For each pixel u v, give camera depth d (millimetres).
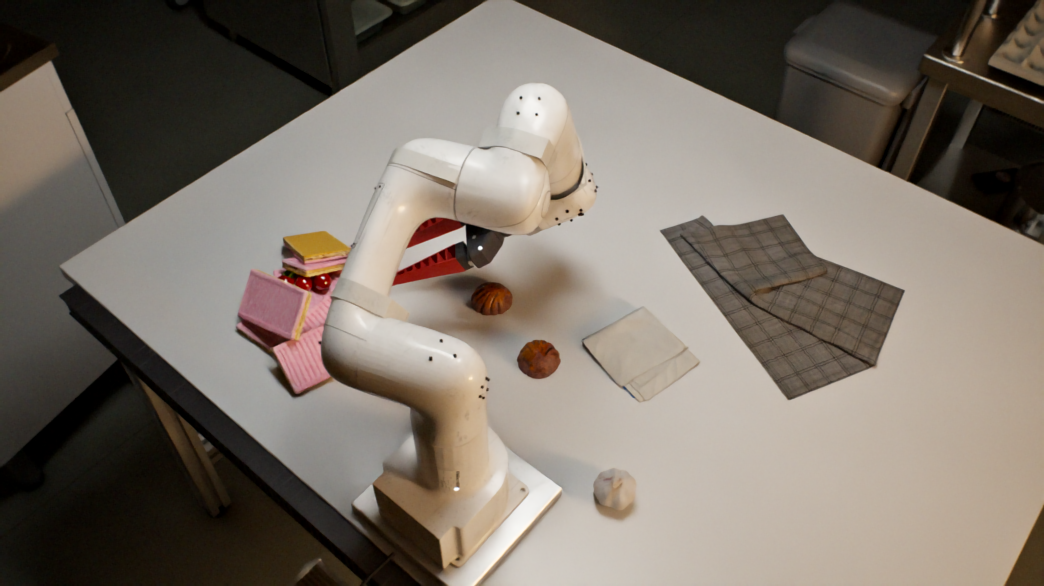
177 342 1241
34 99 1511
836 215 1416
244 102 2858
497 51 1711
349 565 1066
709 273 1330
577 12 3216
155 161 2667
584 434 1146
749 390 1192
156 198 2560
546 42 1732
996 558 1035
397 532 1036
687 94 1624
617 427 1153
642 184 1462
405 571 1027
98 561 1834
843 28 2159
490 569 1014
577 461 1120
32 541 1862
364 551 1042
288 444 1134
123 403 2093
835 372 1211
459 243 1175
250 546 1859
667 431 1149
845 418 1163
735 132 1552
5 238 1565
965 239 1382
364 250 895
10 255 1588
